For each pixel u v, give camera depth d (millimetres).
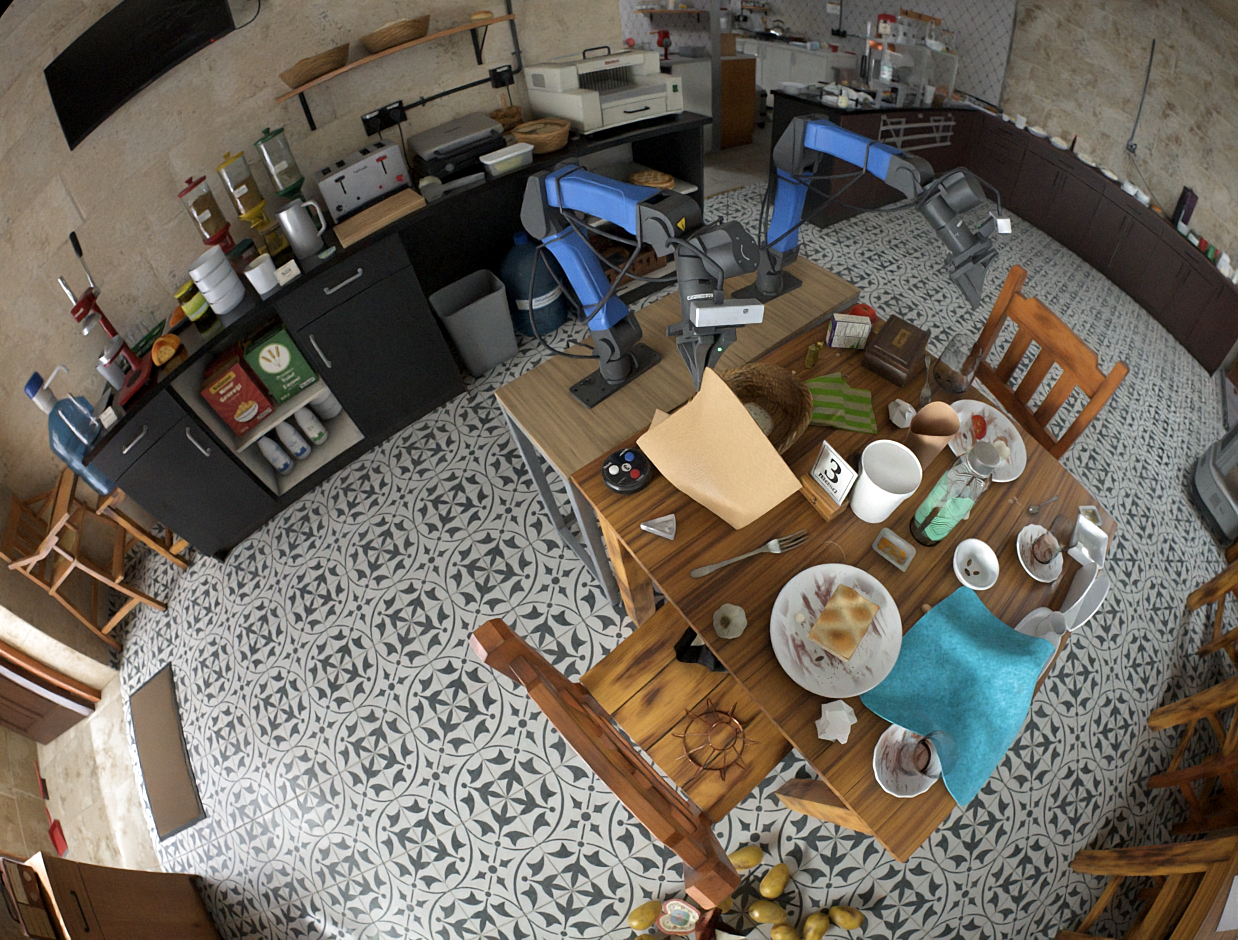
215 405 1311
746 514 689
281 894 899
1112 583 1259
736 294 1100
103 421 923
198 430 1231
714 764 806
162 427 1114
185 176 979
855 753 537
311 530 1702
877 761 512
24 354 743
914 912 828
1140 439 1602
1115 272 2324
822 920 837
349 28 998
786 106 2210
